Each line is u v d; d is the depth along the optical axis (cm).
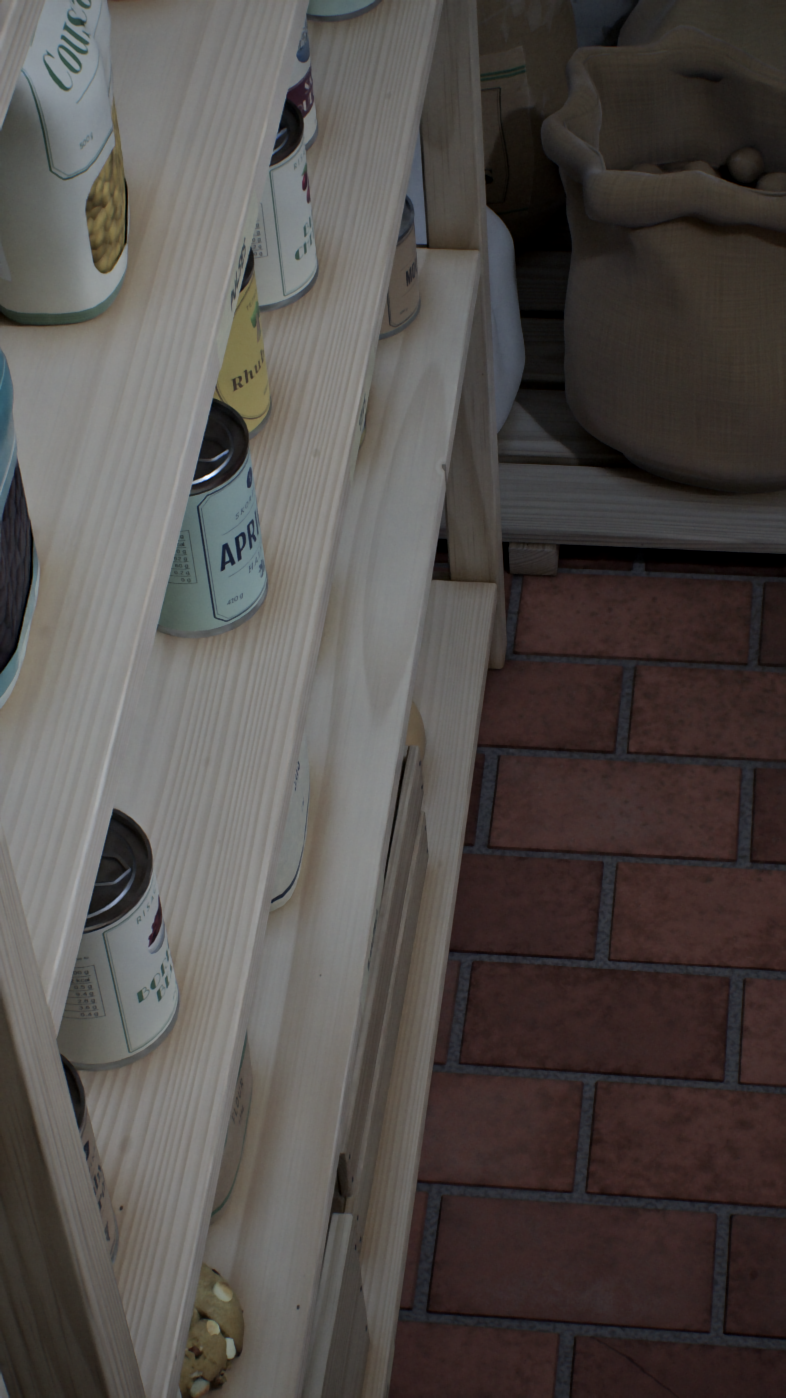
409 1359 222.7
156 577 117.2
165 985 139.1
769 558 277.8
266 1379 166.2
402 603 206.9
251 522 155.7
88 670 113.6
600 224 261.1
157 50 141.0
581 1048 241.1
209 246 130.7
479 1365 222.0
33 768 110.4
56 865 107.1
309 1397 188.6
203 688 156.2
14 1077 99.7
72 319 127.4
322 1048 181.5
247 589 158.1
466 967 247.7
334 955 186.3
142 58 140.7
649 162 271.9
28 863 107.3
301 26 144.6
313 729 199.4
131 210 132.8
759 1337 222.5
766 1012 242.5
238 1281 170.6
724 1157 233.1
